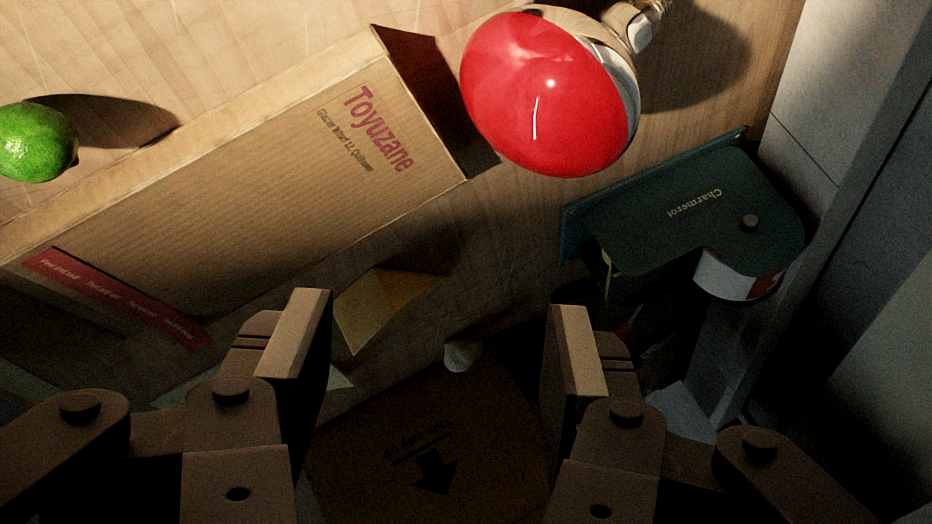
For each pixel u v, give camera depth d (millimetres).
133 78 503
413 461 1024
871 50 712
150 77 509
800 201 942
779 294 1109
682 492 133
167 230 582
